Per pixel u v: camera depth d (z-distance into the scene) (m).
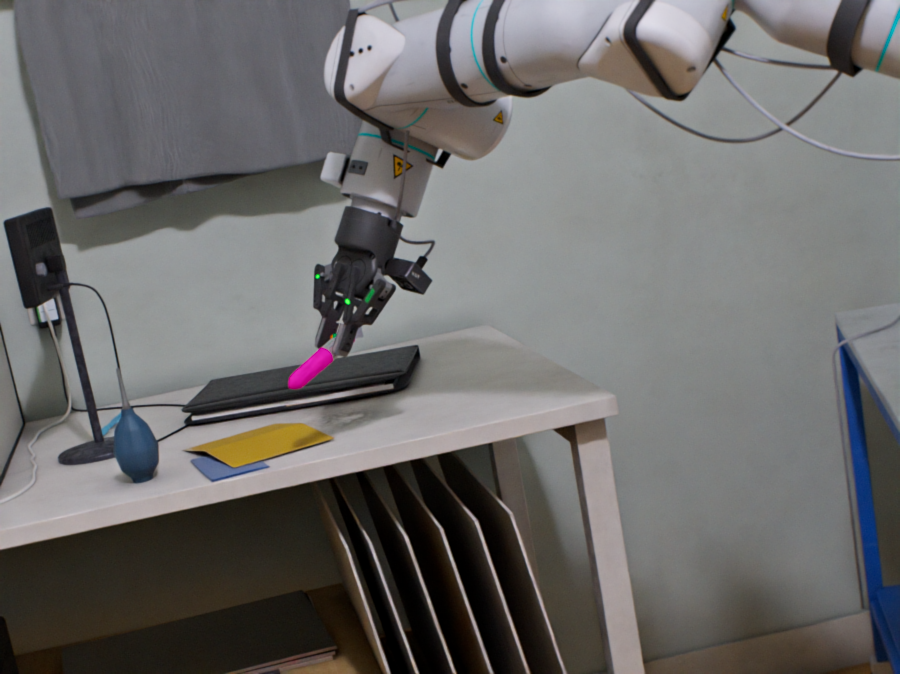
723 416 2.695
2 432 2.227
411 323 2.599
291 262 2.555
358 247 1.828
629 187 2.590
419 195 1.837
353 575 1.942
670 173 2.593
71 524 1.845
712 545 2.744
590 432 1.923
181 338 2.562
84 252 2.515
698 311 2.649
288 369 2.383
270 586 2.670
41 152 2.474
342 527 2.662
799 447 2.722
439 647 2.027
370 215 1.824
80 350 2.135
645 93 1.434
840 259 2.657
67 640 2.651
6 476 2.140
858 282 2.670
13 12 2.425
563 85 2.542
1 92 2.448
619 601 1.975
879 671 2.590
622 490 2.703
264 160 2.397
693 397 2.681
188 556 2.643
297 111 2.388
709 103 2.575
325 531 2.660
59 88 2.356
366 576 2.405
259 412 2.200
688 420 2.689
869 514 2.529
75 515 1.843
